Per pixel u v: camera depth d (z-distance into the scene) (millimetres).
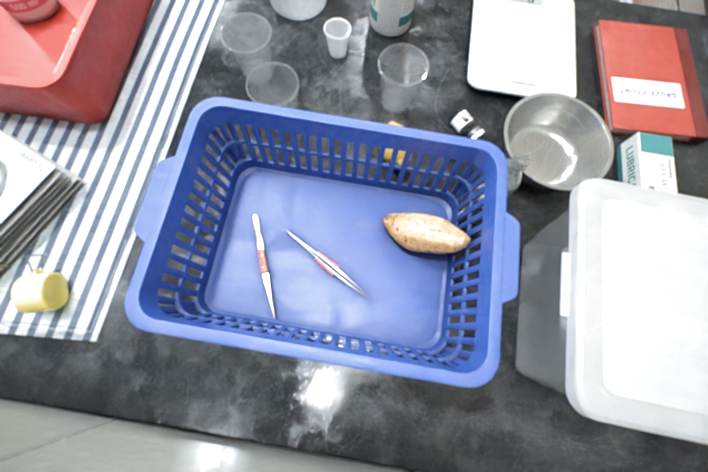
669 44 583
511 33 573
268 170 501
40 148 502
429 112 545
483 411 425
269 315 445
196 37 568
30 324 434
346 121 397
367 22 591
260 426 412
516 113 496
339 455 407
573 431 423
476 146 393
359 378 431
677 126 537
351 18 593
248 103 399
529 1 593
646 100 548
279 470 349
